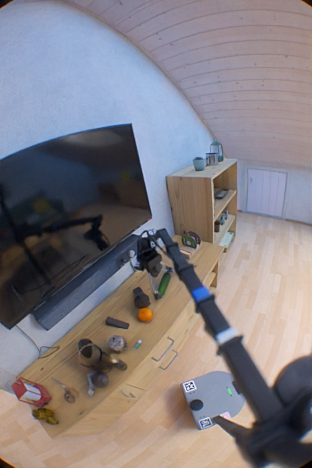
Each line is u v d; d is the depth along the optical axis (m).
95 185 0.661
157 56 0.699
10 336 0.468
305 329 0.793
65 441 0.325
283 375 0.167
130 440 0.426
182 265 0.497
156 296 0.803
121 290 0.921
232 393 0.549
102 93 0.605
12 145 0.397
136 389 0.602
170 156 1.135
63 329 0.714
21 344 0.511
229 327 0.297
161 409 0.630
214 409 0.494
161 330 0.672
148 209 0.960
